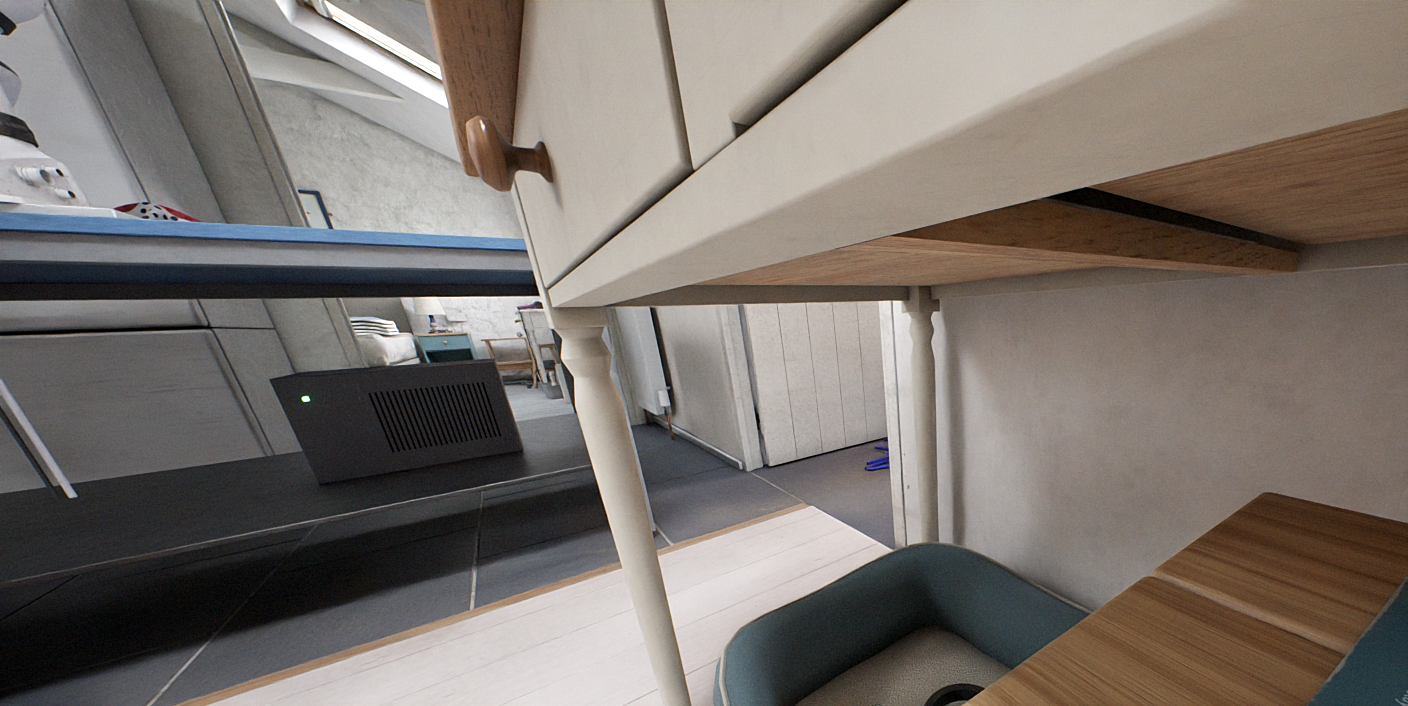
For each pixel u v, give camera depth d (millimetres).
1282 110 53
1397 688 144
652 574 567
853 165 70
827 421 1974
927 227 134
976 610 706
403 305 4689
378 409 1160
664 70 110
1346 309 438
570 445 1392
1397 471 438
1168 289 548
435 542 1324
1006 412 775
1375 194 204
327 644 902
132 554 790
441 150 4547
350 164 4308
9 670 869
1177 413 573
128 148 1313
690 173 123
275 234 783
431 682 791
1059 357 677
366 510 948
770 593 1003
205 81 1664
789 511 1426
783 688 599
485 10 218
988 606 685
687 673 785
